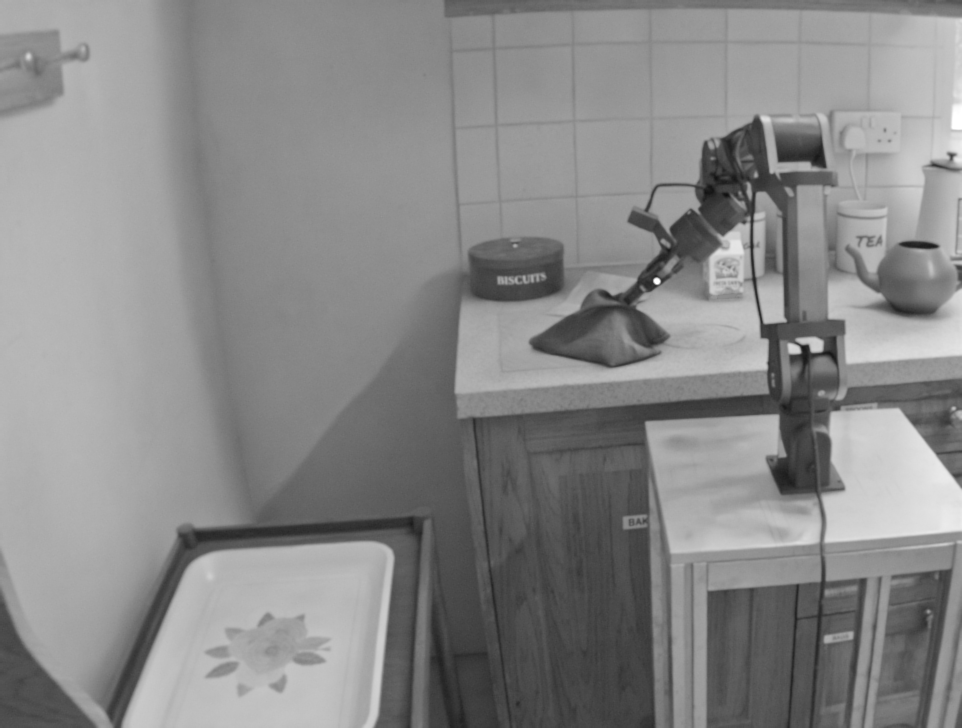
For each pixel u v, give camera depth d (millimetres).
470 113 1788
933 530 1081
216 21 1612
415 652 1073
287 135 1728
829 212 2015
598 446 1452
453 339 1954
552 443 1432
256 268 1808
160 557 1376
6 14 877
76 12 1079
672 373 1398
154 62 1417
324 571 1257
